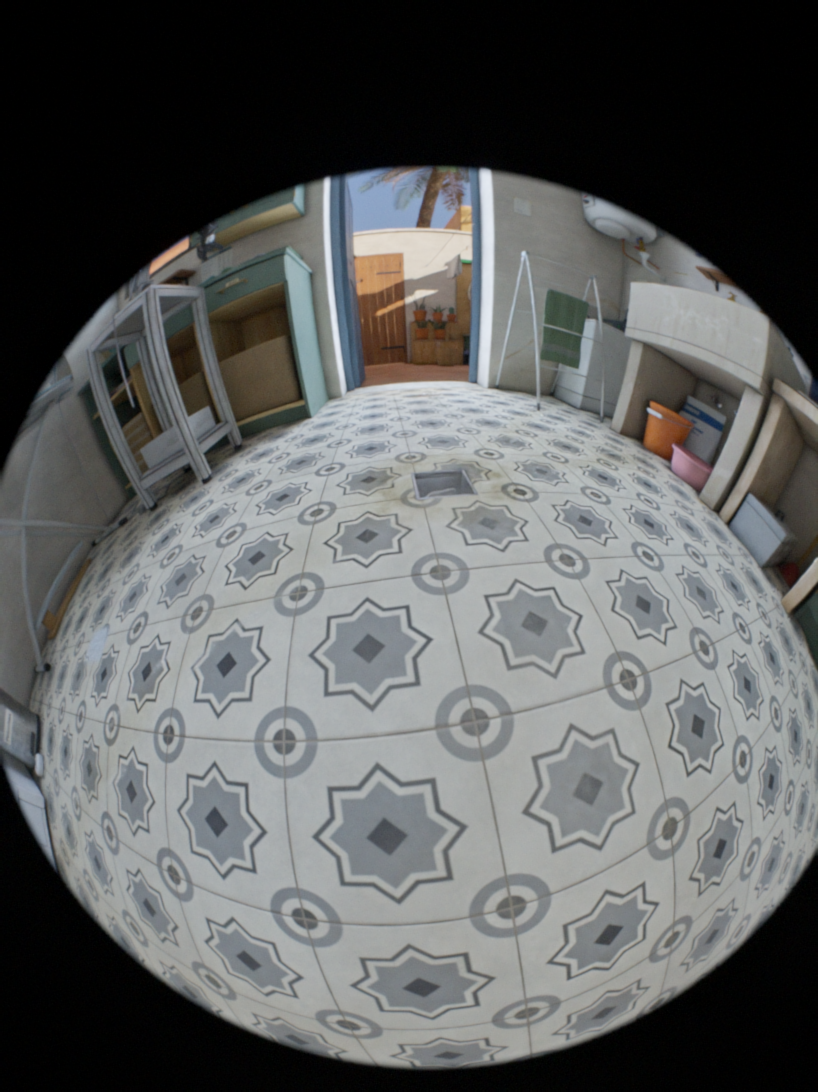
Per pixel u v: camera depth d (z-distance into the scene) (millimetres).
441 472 533
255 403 799
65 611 362
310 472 565
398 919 138
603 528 427
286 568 375
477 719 252
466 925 133
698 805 160
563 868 159
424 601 334
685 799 171
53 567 328
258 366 654
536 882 155
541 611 323
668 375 561
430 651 295
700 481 598
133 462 443
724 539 462
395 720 253
